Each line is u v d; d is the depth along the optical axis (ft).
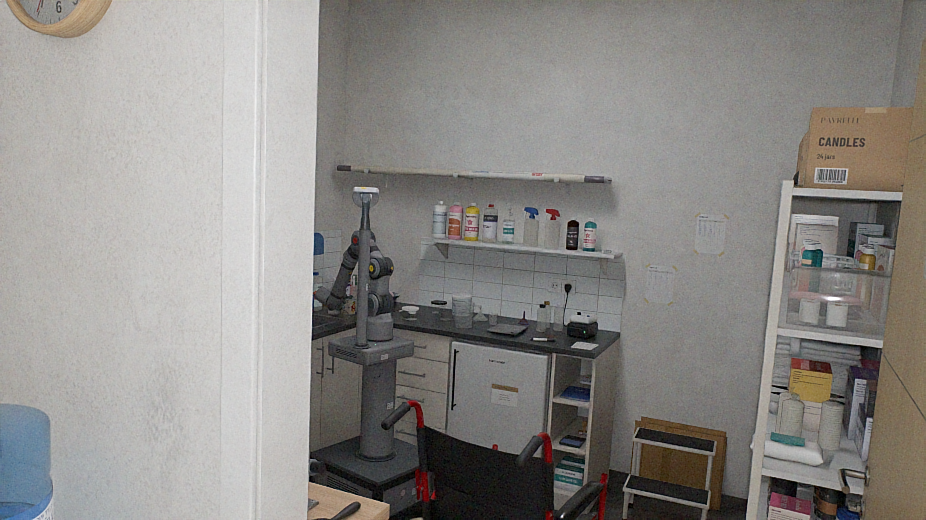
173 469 3.830
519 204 13.636
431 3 14.034
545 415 11.819
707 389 12.448
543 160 13.345
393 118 14.653
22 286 4.243
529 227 13.593
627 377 13.045
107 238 3.881
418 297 14.802
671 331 12.621
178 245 3.655
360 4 14.734
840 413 6.806
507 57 13.458
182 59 3.522
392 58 14.530
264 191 3.374
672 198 12.396
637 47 12.408
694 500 11.213
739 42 11.697
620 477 13.250
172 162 3.618
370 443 11.308
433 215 13.929
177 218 3.640
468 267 14.202
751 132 11.748
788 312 7.001
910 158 5.307
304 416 3.850
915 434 4.140
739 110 11.795
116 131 3.772
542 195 13.419
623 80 12.566
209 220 3.547
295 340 3.709
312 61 3.607
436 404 12.625
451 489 7.040
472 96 13.844
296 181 3.585
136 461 3.952
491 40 13.565
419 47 14.240
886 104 10.889
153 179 3.688
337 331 12.158
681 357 12.589
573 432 12.481
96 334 3.996
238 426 3.533
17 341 4.315
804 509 6.681
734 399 12.267
